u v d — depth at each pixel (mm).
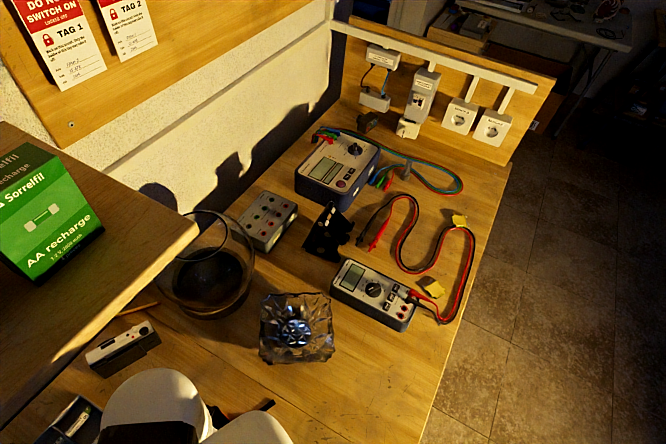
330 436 658
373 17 3124
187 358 723
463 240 970
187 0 638
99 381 684
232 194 1068
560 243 2122
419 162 1152
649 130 2701
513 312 1812
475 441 1438
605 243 2150
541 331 1760
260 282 842
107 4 504
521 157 2601
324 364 737
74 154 586
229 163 987
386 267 896
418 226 988
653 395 1609
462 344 1686
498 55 3030
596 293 1923
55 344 299
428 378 736
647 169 2630
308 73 1168
